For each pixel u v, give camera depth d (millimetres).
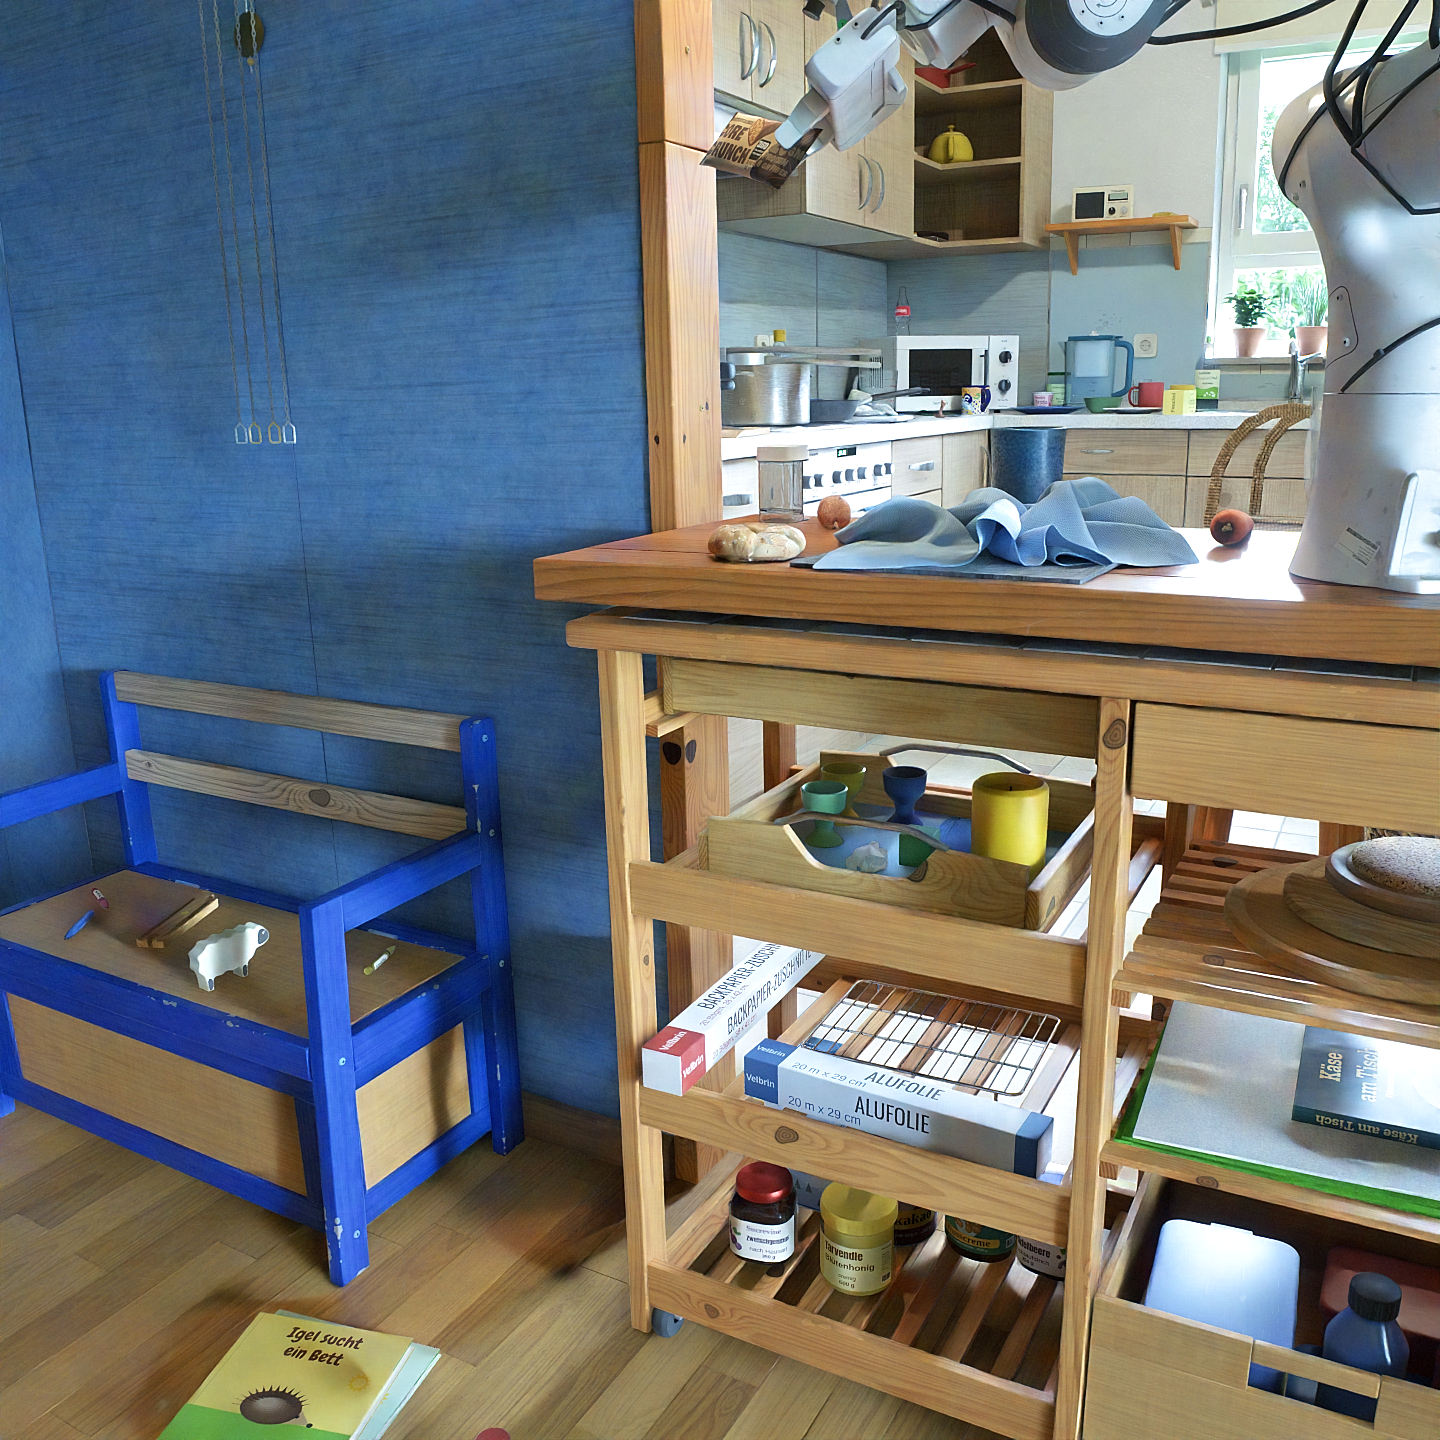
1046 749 1076
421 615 1665
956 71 4246
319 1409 1258
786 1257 1371
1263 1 3931
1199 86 4099
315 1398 1273
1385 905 1050
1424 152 858
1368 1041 1179
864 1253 1305
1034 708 1073
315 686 1795
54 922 1778
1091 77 1039
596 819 1600
